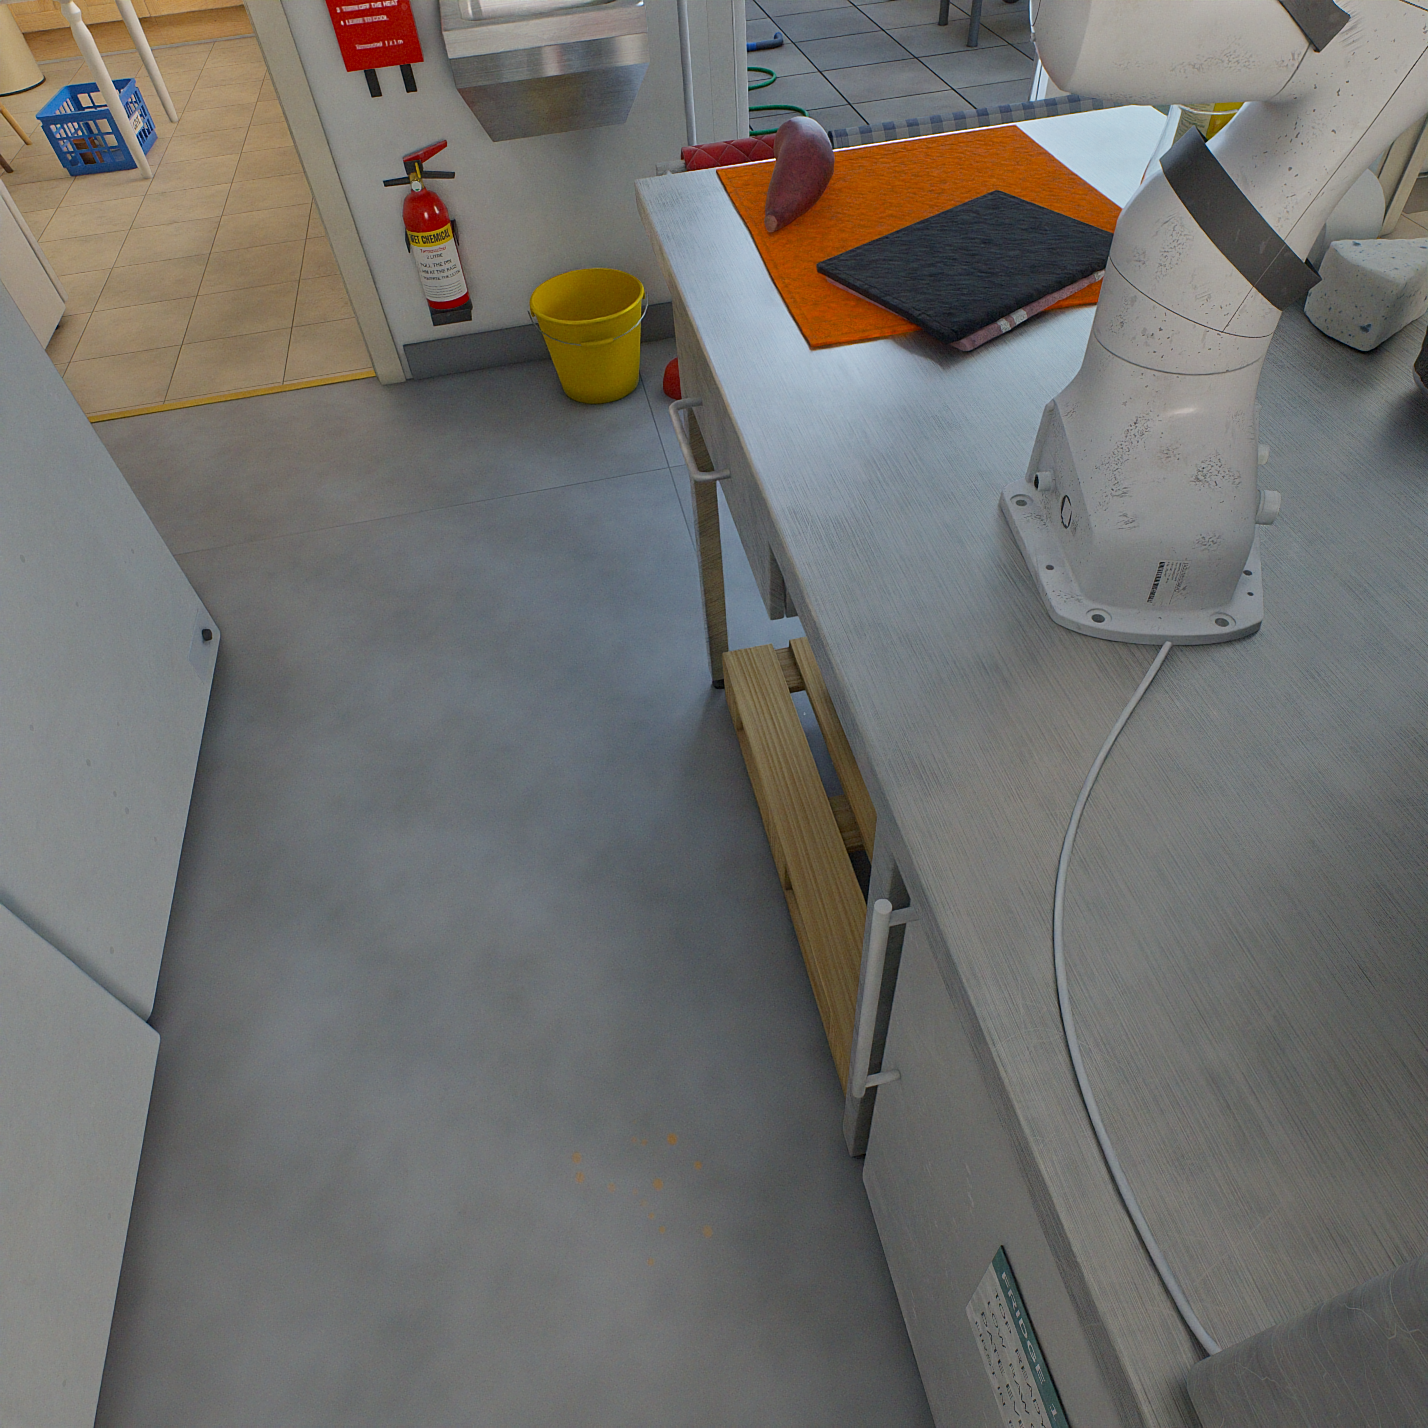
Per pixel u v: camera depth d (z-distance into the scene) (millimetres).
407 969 1535
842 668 656
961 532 741
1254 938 511
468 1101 1393
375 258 2484
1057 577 688
